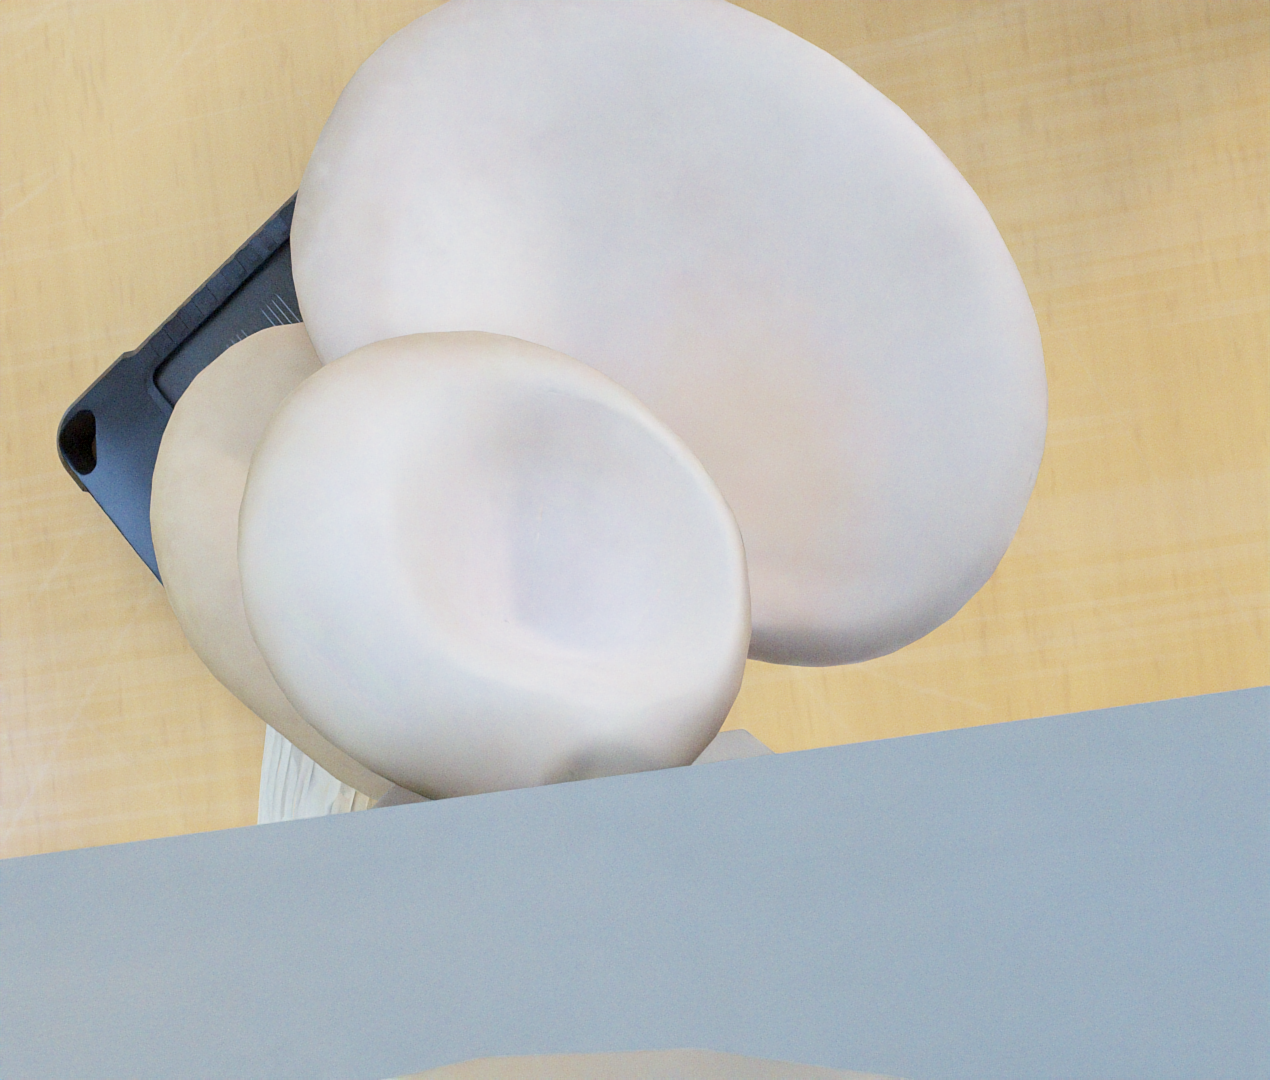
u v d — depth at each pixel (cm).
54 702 53.1
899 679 48.2
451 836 14.7
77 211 53.7
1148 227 47.4
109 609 52.9
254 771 51.7
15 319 53.9
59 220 53.8
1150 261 47.4
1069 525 47.5
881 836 13.6
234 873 14.5
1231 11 47.3
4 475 53.8
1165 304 47.3
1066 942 11.5
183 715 52.3
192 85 53.1
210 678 52.1
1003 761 14.7
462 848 14.4
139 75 53.5
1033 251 48.0
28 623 53.4
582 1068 8.3
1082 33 48.0
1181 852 12.6
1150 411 47.2
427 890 13.7
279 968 12.7
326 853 14.7
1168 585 46.9
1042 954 11.4
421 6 51.8
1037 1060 10.2
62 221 53.8
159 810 52.3
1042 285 47.9
